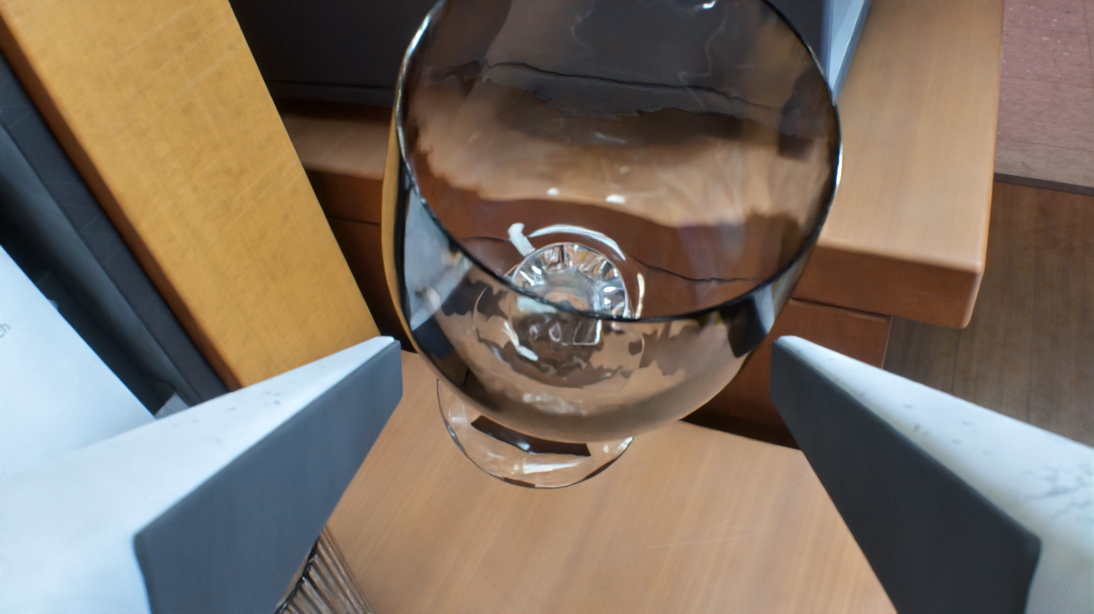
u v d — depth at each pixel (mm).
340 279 412
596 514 359
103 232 296
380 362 122
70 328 329
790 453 365
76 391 334
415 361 447
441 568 353
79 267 309
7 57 246
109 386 348
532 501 370
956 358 1347
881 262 296
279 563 80
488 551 355
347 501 387
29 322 313
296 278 382
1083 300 1386
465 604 338
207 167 319
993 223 1566
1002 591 56
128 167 285
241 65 324
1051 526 54
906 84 368
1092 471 63
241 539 71
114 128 276
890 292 304
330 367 109
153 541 56
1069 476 62
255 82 333
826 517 339
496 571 347
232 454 74
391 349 129
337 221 430
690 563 335
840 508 96
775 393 130
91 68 262
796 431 117
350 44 385
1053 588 51
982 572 59
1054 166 1660
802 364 114
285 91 431
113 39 268
